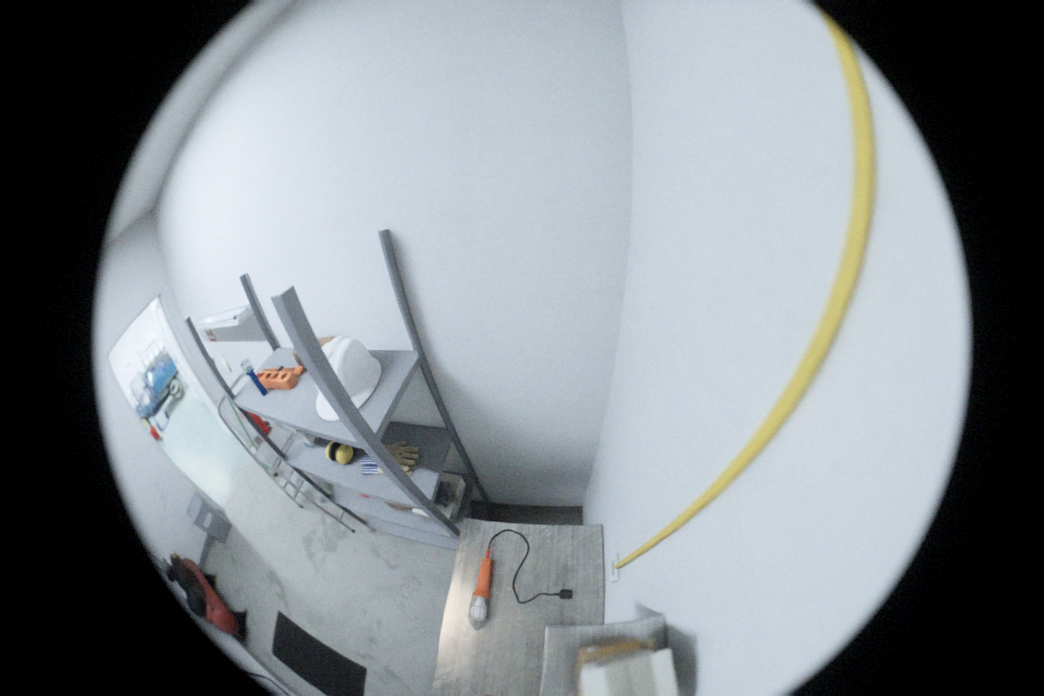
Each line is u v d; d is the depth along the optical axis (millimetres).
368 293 740
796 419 127
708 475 243
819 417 103
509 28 314
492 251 649
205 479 1219
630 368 635
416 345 802
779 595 72
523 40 336
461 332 800
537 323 762
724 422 229
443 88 410
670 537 301
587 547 758
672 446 358
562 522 1540
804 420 118
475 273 687
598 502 977
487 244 639
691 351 318
